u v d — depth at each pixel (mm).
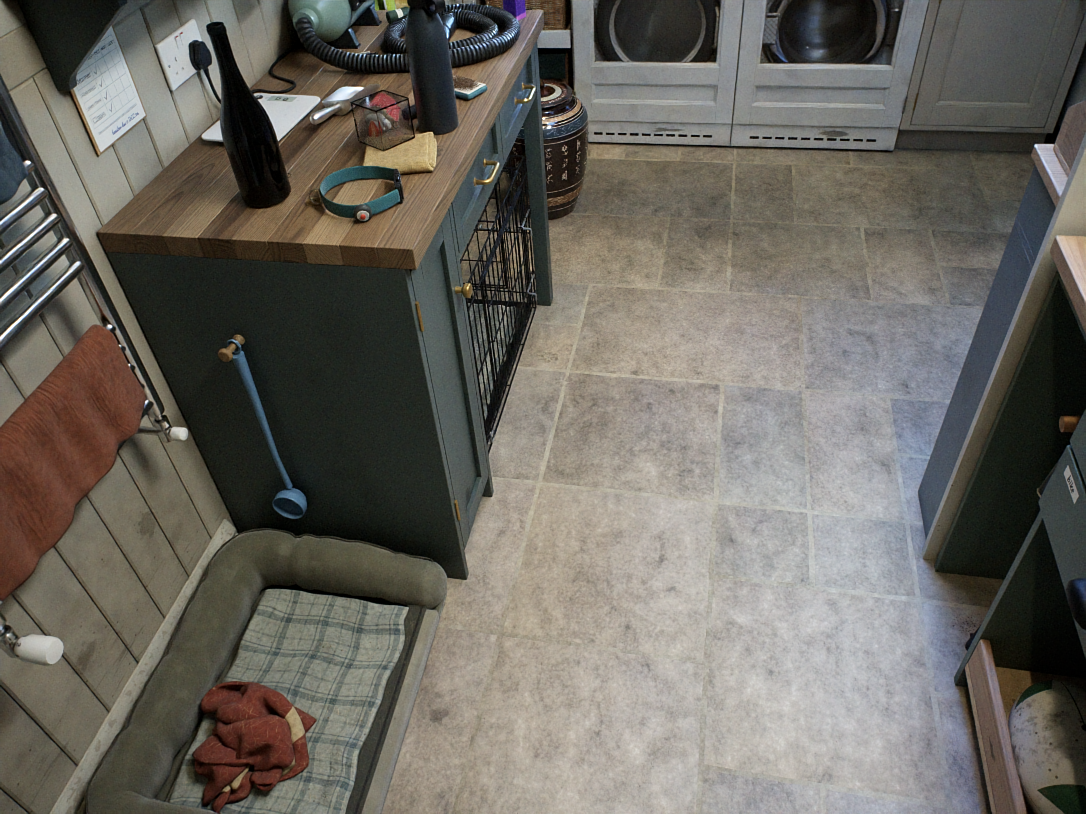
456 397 1797
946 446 1874
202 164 1637
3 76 1259
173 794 1564
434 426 1637
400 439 1682
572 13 3237
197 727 1702
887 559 1940
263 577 1882
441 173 1546
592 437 2290
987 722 1514
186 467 1799
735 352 2512
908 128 3258
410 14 1533
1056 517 1257
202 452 1839
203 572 1874
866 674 1736
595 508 2107
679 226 3046
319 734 1641
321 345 1549
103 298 1361
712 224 3041
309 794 1553
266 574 1871
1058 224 1349
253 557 1848
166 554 1756
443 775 1640
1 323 1294
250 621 1822
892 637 1794
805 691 1718
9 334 1185
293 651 1783
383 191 1510
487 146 1869
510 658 1816
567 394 2424
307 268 1433
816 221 3011
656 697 1729
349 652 1771
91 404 1348
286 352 1579
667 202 3175
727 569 1948
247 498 1923
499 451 2274
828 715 1678
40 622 1426
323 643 1792
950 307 2602
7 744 1377
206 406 1731
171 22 1627
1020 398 1545
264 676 1742
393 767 1622
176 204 1525
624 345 2570
